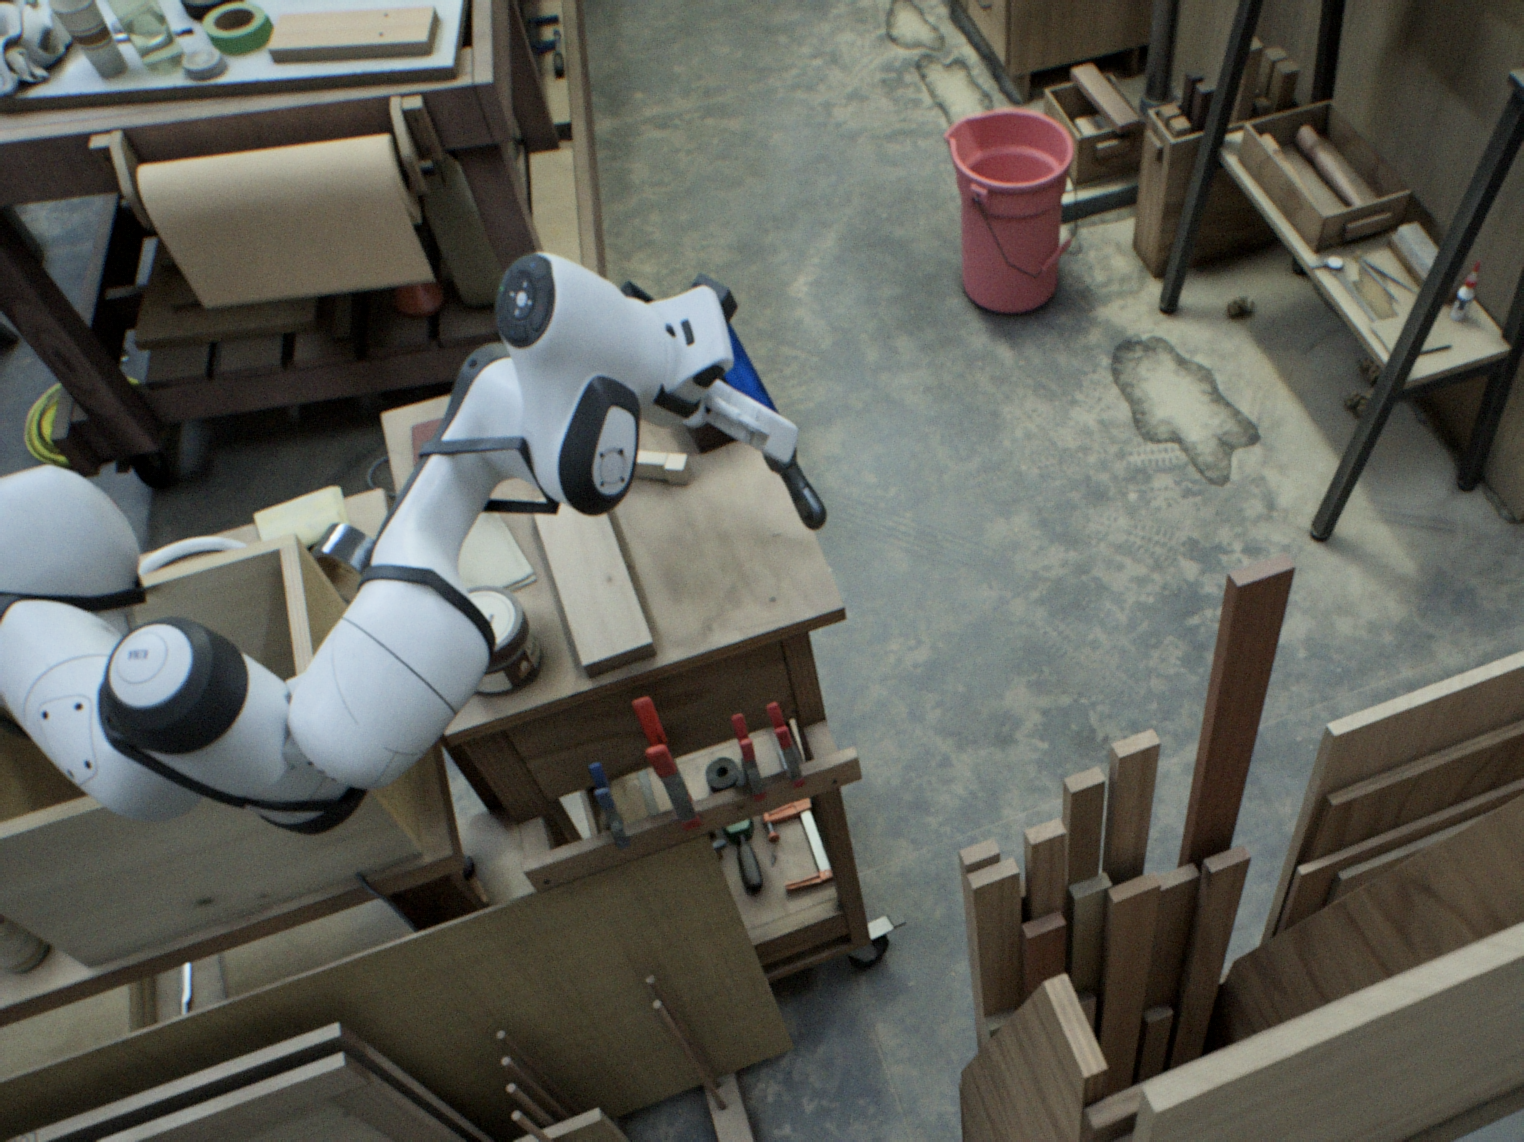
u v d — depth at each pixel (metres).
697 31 3.278
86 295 2.372
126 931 1.132
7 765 1.106
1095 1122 0.653
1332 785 1.079
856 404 2.594
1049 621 2.313
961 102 3.114
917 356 2.666
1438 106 2.272
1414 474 2.498
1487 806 1.187
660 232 2.870
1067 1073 0.670
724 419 0.994
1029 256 2.604
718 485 1.254
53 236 2.859
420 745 0.887
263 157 1.810
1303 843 1.146
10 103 1.803
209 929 1.174
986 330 2.707
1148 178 2.662
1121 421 2.571
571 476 0.899
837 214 2.903
